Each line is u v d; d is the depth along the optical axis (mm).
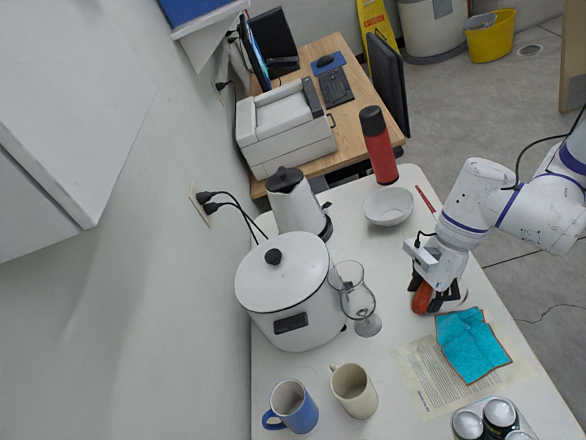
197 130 1308
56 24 471
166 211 912
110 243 681
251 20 2531
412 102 3179
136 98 604
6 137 351
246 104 1781
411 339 942
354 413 833
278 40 2576
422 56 3549
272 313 906
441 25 3327
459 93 3029
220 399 862
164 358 718
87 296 589
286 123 1548
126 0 1107
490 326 878
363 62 4043
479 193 799
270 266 963
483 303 943
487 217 811
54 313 523
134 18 1118
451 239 857
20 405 441
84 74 491
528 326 1630
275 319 917
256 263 995
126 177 799
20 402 442
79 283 582
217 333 953
